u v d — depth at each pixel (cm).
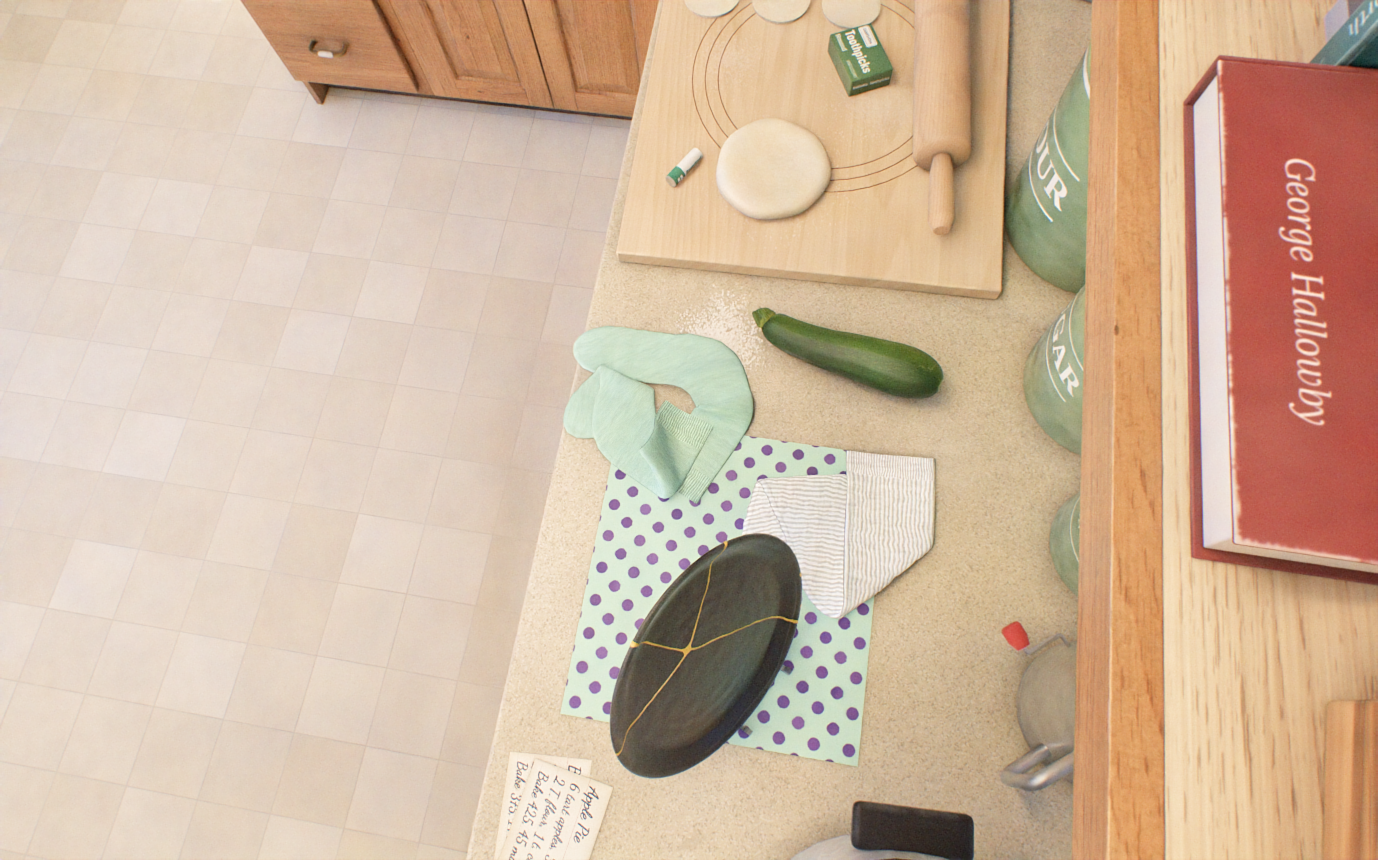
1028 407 82.9
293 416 185.4
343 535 176.3
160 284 197.4
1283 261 30.2
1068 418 77.1
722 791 73.4
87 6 225.6
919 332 86.2
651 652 61.1
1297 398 28.6
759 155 89.3
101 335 193.8
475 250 196.6
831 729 74.4
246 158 207.7
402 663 167.5
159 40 220.8
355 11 173.3
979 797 72.3
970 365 84.9
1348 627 28.8
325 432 183.8
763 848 71.8
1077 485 80.5
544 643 78.0
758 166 88.9
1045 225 81.6
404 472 180.1
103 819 160.7
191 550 176.7
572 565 80.2
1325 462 27.8
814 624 77.3
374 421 184.1
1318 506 27.4
